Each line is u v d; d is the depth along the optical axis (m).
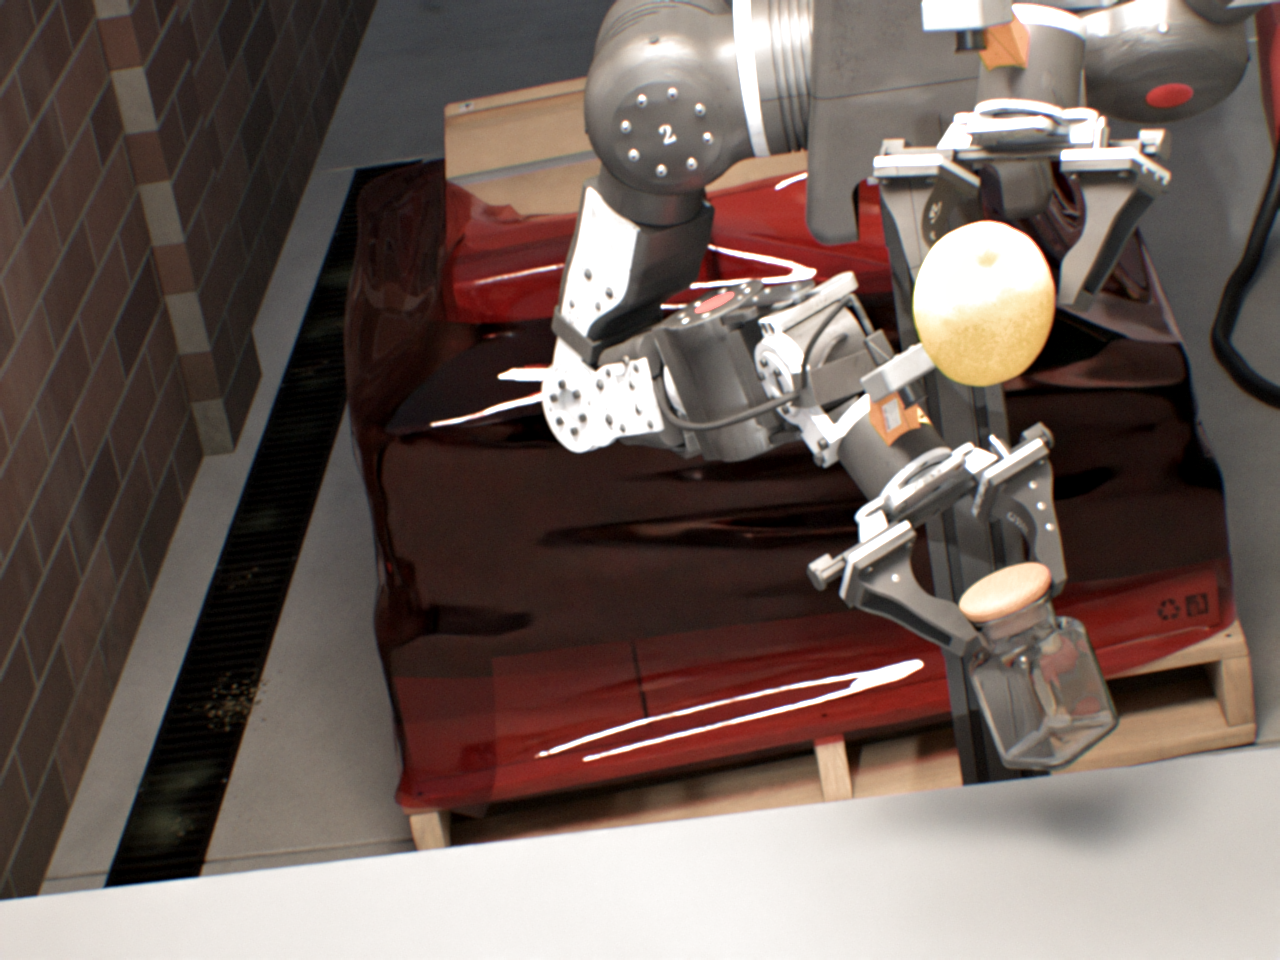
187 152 4.404
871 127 2.008
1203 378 4.173
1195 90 2.004
